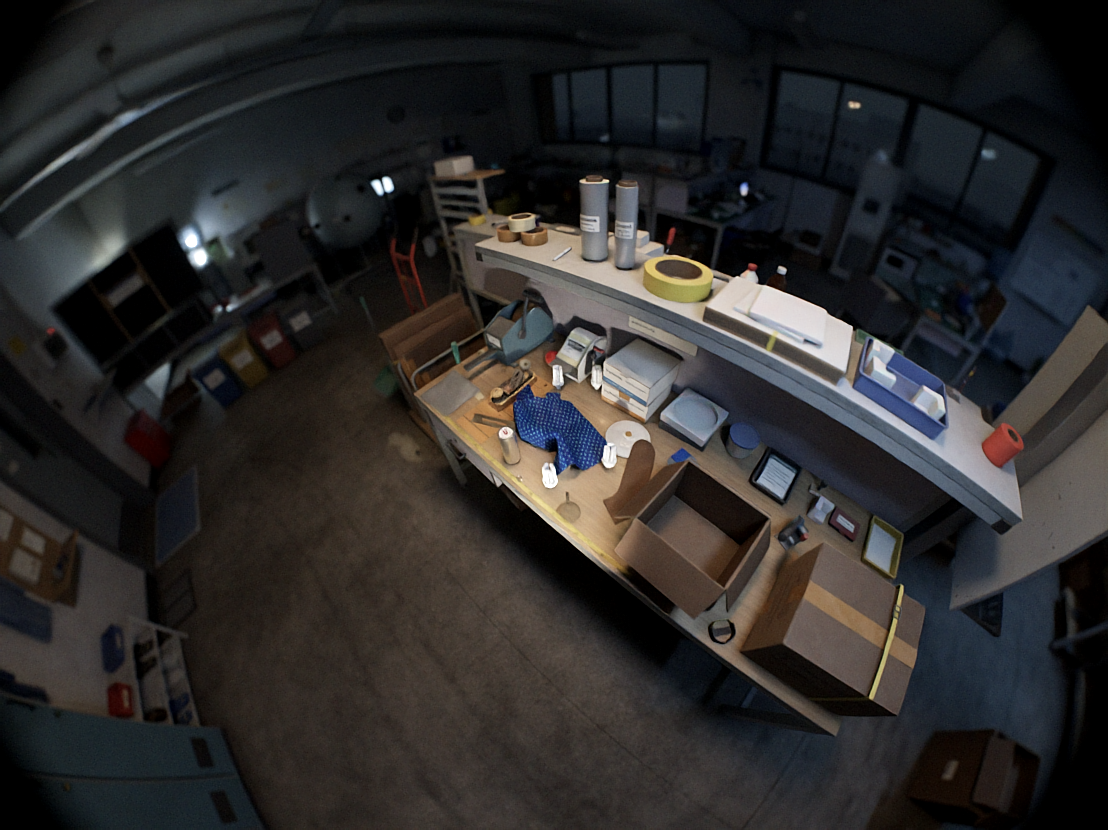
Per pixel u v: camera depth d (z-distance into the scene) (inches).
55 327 50.78
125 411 84.08
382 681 50.76
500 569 65.74
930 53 40.88
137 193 95.17
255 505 79.16
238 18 36.27
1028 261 58.76
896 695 14.40
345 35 78.96
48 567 26.60
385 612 60.23
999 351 85.86
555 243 46.73
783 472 39.02
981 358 93.47
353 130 172.67
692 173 121.96
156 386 118.02
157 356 90.86
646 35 131.46
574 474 43.36
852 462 33.21
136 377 86.03
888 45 53.32
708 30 78.64
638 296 34.38
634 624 56.01
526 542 69.33
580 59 161.37
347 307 154.43
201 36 34.19
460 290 114.86
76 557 35.95
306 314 122.59
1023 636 27.02
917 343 103.02
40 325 42.93
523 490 42.44
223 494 82.25
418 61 111.18
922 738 26.45
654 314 34.08
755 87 113.48
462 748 42.81
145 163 71.35
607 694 48.07
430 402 54.70
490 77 209.38
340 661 52.91
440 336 79.44
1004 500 13.25
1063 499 9.63
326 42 65.45
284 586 63.46
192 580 62.56
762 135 133.62
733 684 45.59
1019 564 12.48
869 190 105.14
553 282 42.50
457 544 70.02
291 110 136.33
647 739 41.84
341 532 73.06
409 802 35.47
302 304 118.68
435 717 46.56
